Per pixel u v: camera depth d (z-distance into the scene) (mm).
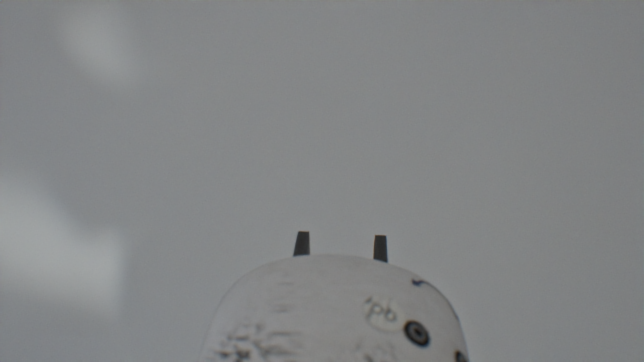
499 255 232
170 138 305
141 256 264
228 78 325
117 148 308
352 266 118
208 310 241
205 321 238
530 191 247
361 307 105
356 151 277
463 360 106
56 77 355
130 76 342
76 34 378
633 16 297
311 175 274
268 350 97
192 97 321
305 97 305
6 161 318
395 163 269
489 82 288
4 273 272
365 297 108
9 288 267
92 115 328
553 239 232
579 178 246
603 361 201
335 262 119
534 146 260
